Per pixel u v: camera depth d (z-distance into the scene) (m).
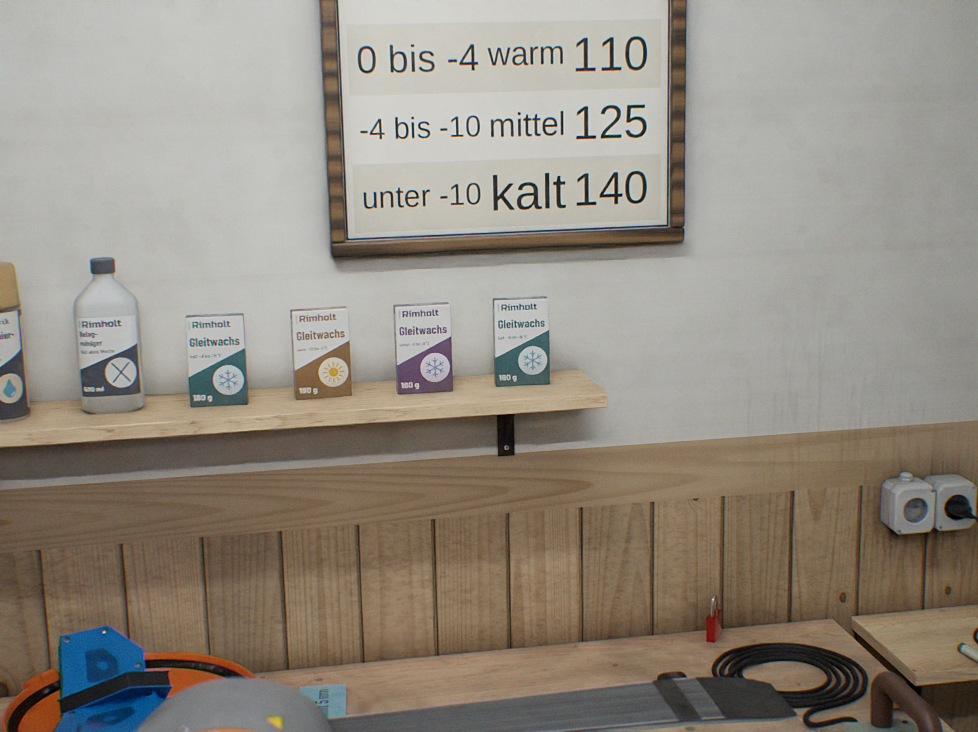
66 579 2.038
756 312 2.144
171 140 1.940
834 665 2.091
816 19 2.068
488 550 2.145
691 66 2.048
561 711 1.587
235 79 1.938
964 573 2.300
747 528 2.215
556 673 2.090
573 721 1.564
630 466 2.158
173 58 1.918
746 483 2.199
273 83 1.949
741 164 2.092
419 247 2.007
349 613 2.125
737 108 2.074
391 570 2.124
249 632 2.103
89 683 1.954
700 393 2.154
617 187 2.053
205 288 1.989
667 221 2.077
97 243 1.950
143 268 1.968
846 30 2.079
